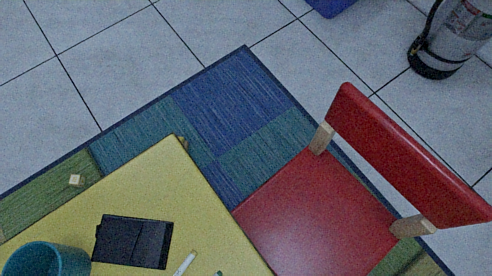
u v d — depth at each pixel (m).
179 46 1.154
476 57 1.122
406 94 1.067
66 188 0.951
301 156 0.685
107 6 1.235
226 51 1.143
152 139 1.009
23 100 1.077
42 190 0.950
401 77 1.093
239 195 0.937
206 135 1.012
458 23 0.868
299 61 1.122
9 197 0.943
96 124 1.038
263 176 0.959
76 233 0.418
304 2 1.229
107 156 0.989
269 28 1.181
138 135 1.015
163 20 1.203
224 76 1.096
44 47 1.163
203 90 1.076
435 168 0.417
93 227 0.420
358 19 1.194
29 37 1.182
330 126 0.571
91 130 1.030
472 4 0.808
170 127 1.024
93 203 0.433
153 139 1.009
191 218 0.424
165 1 1.240
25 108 1.065
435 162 0.418
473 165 0.969
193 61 1.128
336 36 1.163
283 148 0.992
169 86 1.089
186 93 1.072
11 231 0.905
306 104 1.056
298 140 1.002
